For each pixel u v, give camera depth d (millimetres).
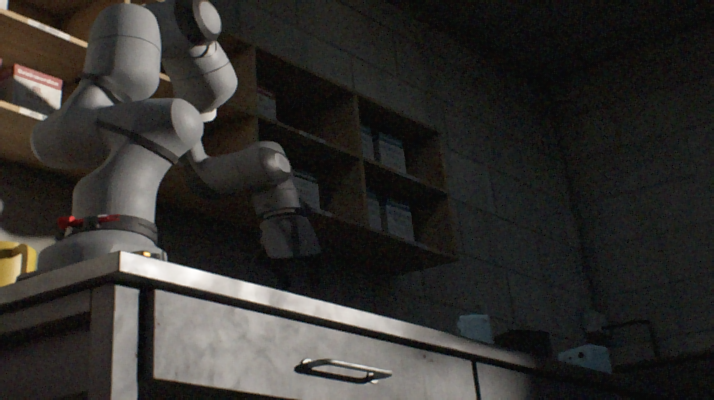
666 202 3829
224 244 2493
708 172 3782
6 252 1692
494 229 3502
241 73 2500
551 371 2020
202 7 1839
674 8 3913
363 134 2843
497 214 3560
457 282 3200
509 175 3739
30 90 2021
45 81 2057
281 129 2493
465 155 3551
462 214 3382
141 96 1734
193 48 1929
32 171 2144
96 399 1275
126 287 1348
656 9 3907
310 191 2562
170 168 2170
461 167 3498
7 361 1462
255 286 1484
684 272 3691
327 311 1583
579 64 4226
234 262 2490
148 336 1334
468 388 1812
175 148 1622
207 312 1415
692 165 3827
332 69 3138
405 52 3517
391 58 3430
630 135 4016
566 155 4148
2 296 1428
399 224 2802
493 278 3372
